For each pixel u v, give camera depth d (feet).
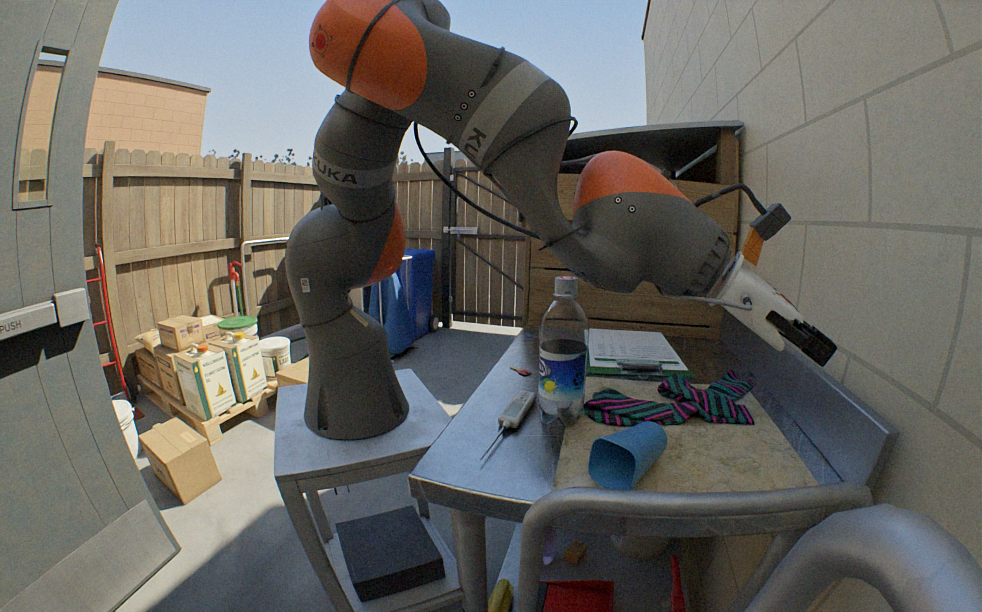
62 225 1.392
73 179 1.438
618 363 2.424
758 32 2.114
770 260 2.375
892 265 1.020
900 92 0.801
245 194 8.660
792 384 1.630
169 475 2.986
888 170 0.999
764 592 0.289
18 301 0.922
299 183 11.154
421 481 1.242
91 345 1.772
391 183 1.811
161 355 4.762
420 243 12.745
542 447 1.499
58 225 1.344
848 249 1.376
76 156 1.415
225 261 8.455
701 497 0.875
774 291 1.089
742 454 1.330
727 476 1.200
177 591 1.778
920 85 0.664
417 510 3.392
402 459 1.961
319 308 1.920
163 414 4.945
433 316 12.117
